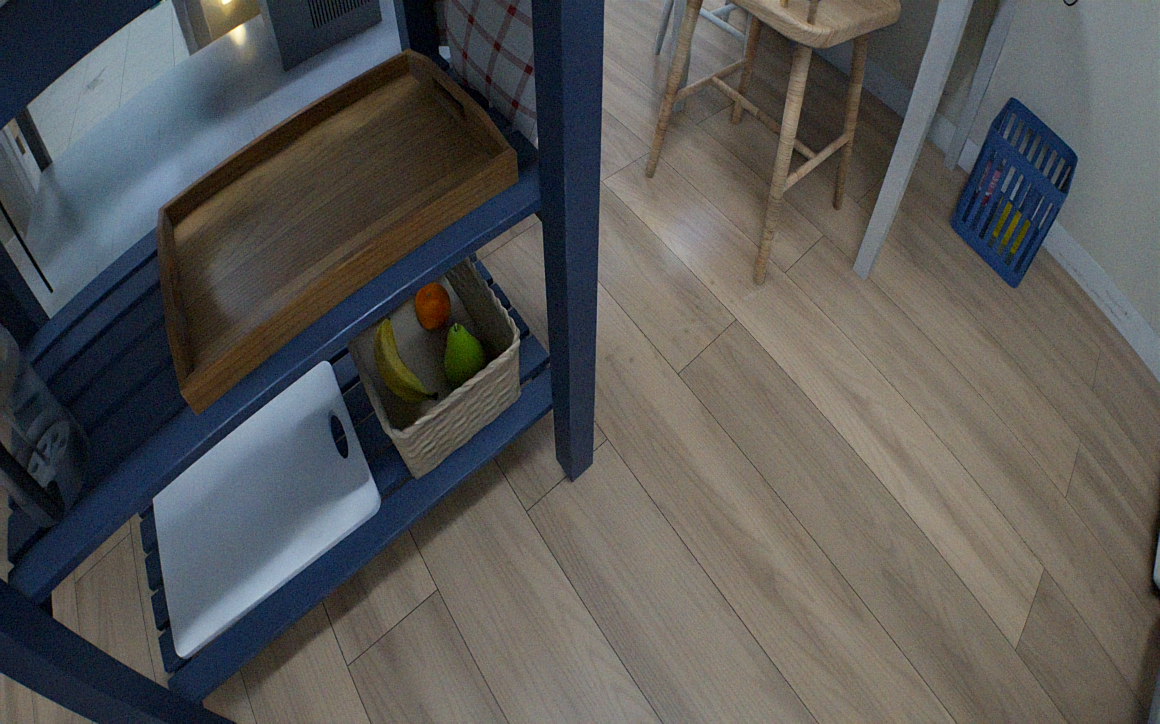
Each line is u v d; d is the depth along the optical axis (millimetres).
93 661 382
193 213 559
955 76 1316
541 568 821
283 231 534
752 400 979
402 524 712
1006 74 1171
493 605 789
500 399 780
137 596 742
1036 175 984
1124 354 1056
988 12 1141
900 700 700
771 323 1072
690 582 811
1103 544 794
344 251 516
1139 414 955
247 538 676
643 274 1132
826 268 1157
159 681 676
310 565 675
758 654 752
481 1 556
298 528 689
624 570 821
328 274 467
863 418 959
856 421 956
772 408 970
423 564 818
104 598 730
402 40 733
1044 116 1116
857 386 996
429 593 795
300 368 460
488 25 572
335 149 608
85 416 419
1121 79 872
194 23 1369
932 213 1285
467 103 584
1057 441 924
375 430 785
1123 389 996
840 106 1527
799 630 767
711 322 1070
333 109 646
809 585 803
